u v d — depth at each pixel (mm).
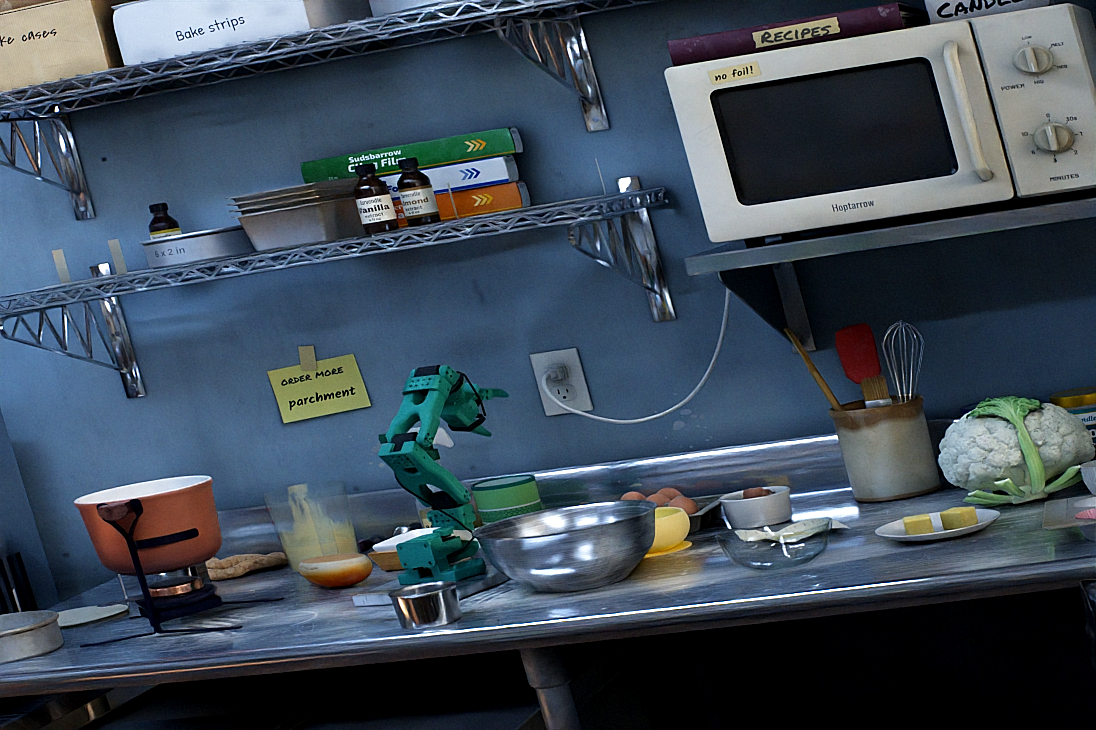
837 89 2962
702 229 3456
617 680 3386
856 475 3266
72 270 3732
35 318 3764
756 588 2774
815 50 2951
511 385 3576
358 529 3635
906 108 2944
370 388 3636
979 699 3475
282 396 3674
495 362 3576
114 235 3701
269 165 3612
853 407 3335
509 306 3554
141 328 3718
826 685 3533
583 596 2910
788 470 3442
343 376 3642
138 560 3090
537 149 3498
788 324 3378
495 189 3450
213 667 2920
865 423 3232
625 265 3372
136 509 3076
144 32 3305
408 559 3101
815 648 3527
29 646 3089
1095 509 2746
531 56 3219
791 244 2990
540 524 3098
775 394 3473
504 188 3447
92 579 3824
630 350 3518
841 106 2965
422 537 3119
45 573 3725
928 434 3270
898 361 3416
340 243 3216
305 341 3649
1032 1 2954
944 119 2926
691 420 3513
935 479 3265
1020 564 2643
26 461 3816
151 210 3606
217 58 3215
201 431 3723
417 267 3580
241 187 3631
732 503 3213
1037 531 2827
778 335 3455
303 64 3555
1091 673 3424
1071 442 2974
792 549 2997
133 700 3530
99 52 3322
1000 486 2960
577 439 3564
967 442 2983
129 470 3770
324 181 3268
